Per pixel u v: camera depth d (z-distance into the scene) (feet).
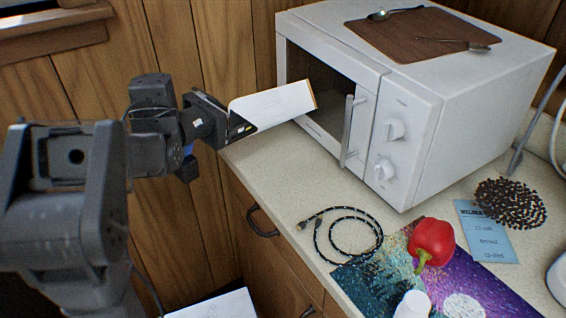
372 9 2.874
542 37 2.678
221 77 3.230
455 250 2.289
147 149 1.511
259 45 3.262
